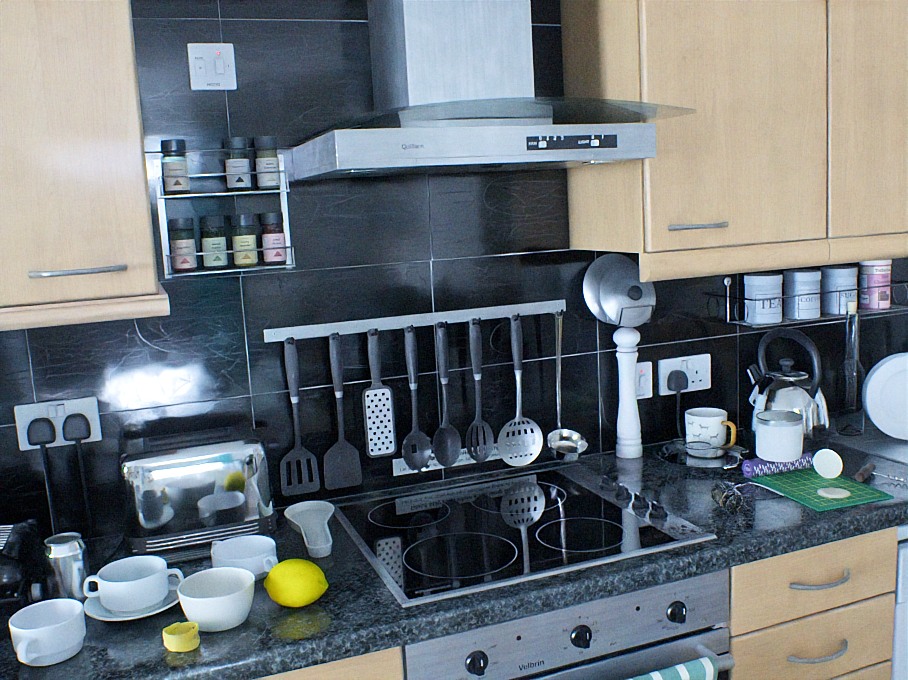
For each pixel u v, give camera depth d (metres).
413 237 1.840
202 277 1.698
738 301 2.104
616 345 2.051
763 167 1.754
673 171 1.680
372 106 1.773
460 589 1.375
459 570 1.448
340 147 1.385
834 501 1.663
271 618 1.319
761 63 1.721
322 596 1.386
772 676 1.588
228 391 1.744
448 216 1.862
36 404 1.612
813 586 1.558
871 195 1.865
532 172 1.918
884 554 1.650
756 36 1.709
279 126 1.713
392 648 1.306
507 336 1.947
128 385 1.675
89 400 1.644
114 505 1.694
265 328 1.755
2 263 1.289
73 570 1.361
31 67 1.268
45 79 1.277
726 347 2.165
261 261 1.735
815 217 1.818
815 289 2.117
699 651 1.505
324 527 1.651
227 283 1.717
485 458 1.925
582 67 1.839
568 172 1.947
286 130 1.719
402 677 1.320
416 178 1.826
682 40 1.650
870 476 1.800
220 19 1.649
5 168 1.274
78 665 1.202
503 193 1.900
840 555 1.609
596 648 1.439
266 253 1.693
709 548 1.487
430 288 1.868
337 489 1.852
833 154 1.814
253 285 1.735
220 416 1.745
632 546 1.506
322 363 1.806
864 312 2.193
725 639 1.535
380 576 1.447
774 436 1.790
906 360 2.013
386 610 1.326
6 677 1.176
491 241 1.904
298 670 1.258
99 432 1.658
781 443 1.787
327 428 1.827
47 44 1.272
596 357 2.036
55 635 1.195
